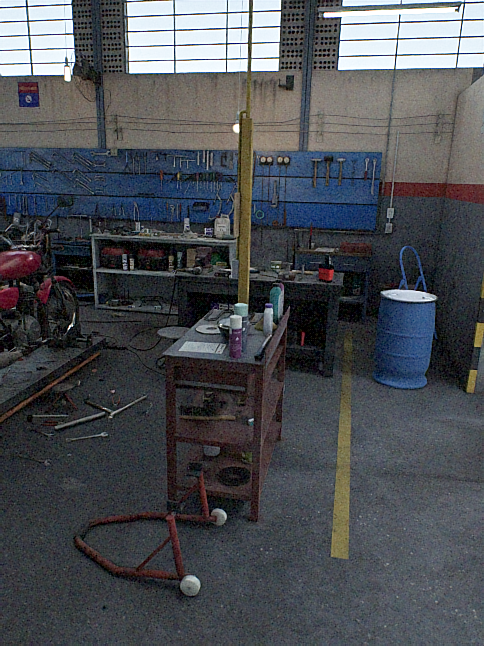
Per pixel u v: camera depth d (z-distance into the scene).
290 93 6.006
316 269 6.068
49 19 6.431
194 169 6.426
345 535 2.471
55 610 2.008
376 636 1.928
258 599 2.084
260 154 6.208
